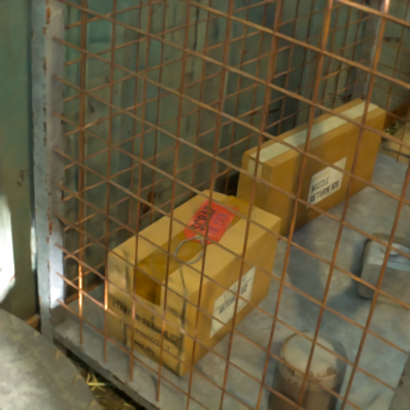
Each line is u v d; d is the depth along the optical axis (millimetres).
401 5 1856
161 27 1232
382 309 1241
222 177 1572
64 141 1144
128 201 1358
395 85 1994
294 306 1230
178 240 1094
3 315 675
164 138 1360
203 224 1132
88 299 1199
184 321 1021
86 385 621
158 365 1093
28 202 1164
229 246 1094
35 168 1003
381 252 1242
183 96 788
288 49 1505
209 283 1031
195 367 1097
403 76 2013
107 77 1134
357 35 1542
